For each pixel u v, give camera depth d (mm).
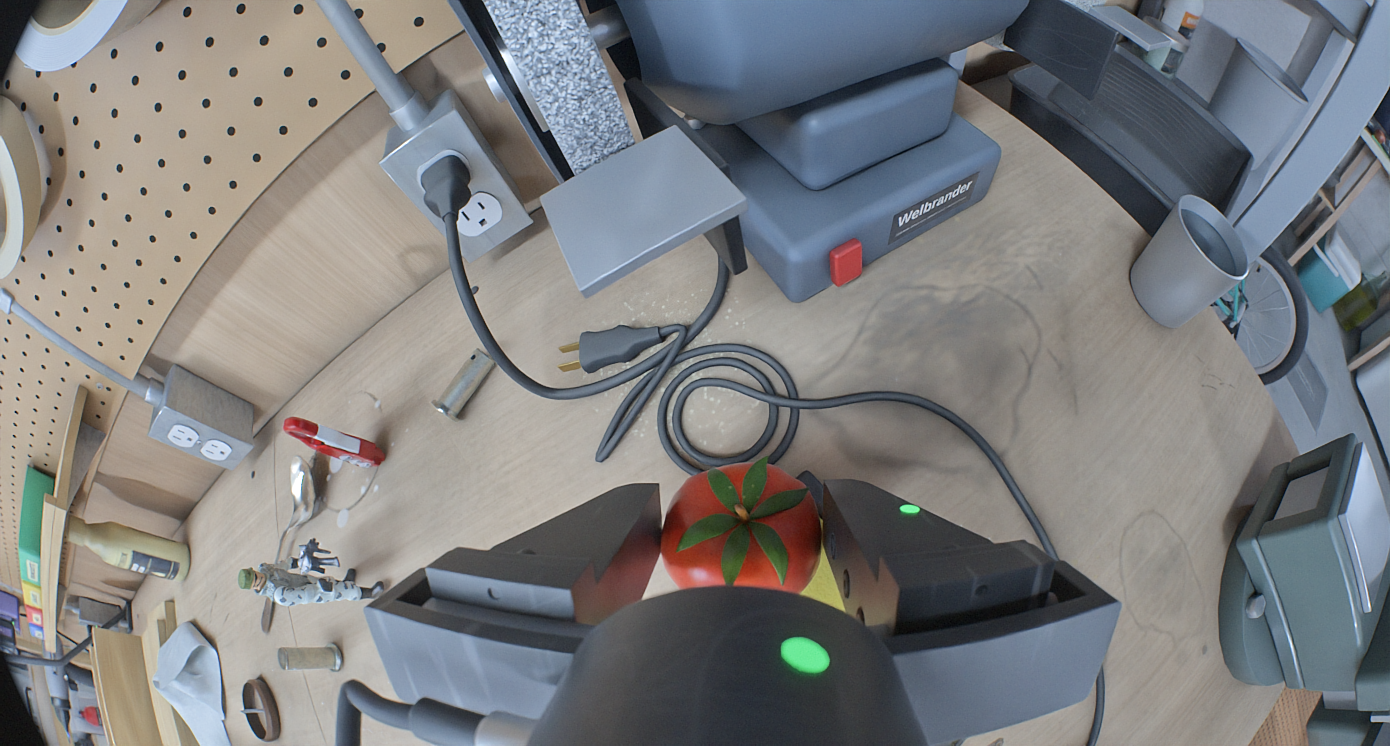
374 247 270
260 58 112
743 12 112
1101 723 125
